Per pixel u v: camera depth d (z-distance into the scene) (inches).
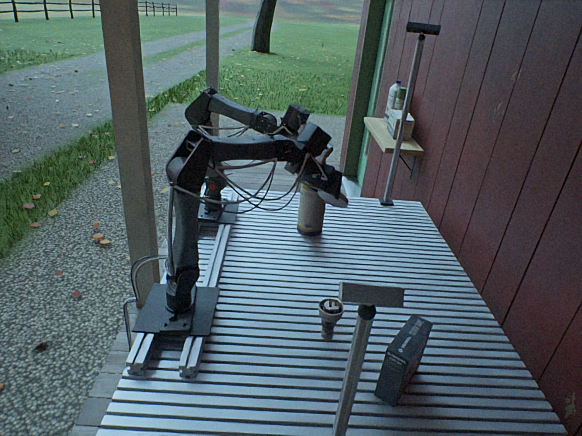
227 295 47.59
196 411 34.08
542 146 46.39
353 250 58.45
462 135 66.45
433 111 79.38
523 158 49.82
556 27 45.07
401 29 103.75
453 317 47.54
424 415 35.47
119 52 67.91
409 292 50.81
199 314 41.79
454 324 46.45
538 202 46.49
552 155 44.61
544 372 43.45
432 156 78.42
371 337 43.39
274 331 43.05
